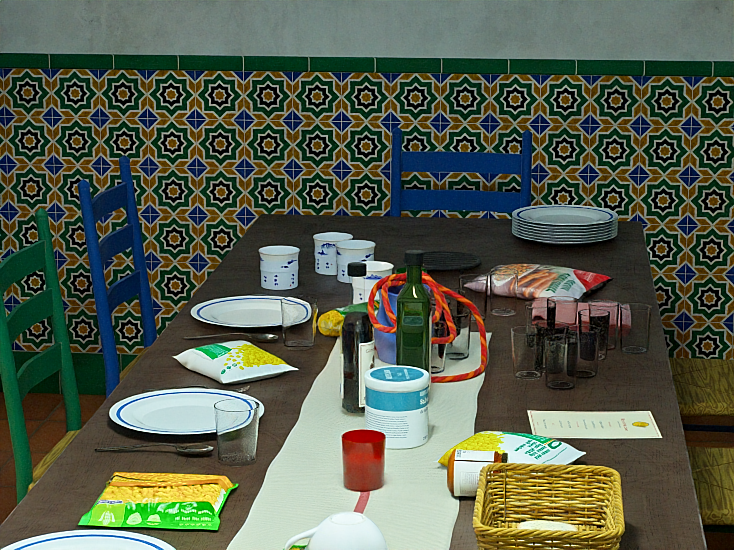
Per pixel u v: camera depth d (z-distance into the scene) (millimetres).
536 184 5700
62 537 2596
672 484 2866
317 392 3348
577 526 2674
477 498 2544
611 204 5689
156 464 2959
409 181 5738
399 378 3030
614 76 5604
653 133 5629
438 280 4221
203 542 2627
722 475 3834
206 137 5774
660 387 3382
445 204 5243
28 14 5758
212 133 5770
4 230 5907
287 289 4135
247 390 3364
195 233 5845
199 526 2671
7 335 3726
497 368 3506
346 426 3152
